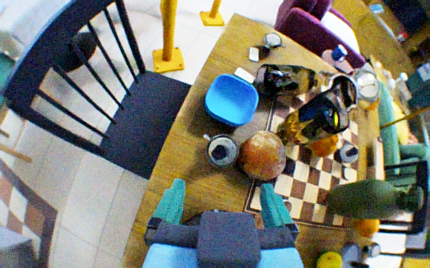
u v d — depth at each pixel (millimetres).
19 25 279
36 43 166
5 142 638
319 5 886
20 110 171
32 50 163
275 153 298
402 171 738
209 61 400
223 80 360
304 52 525
